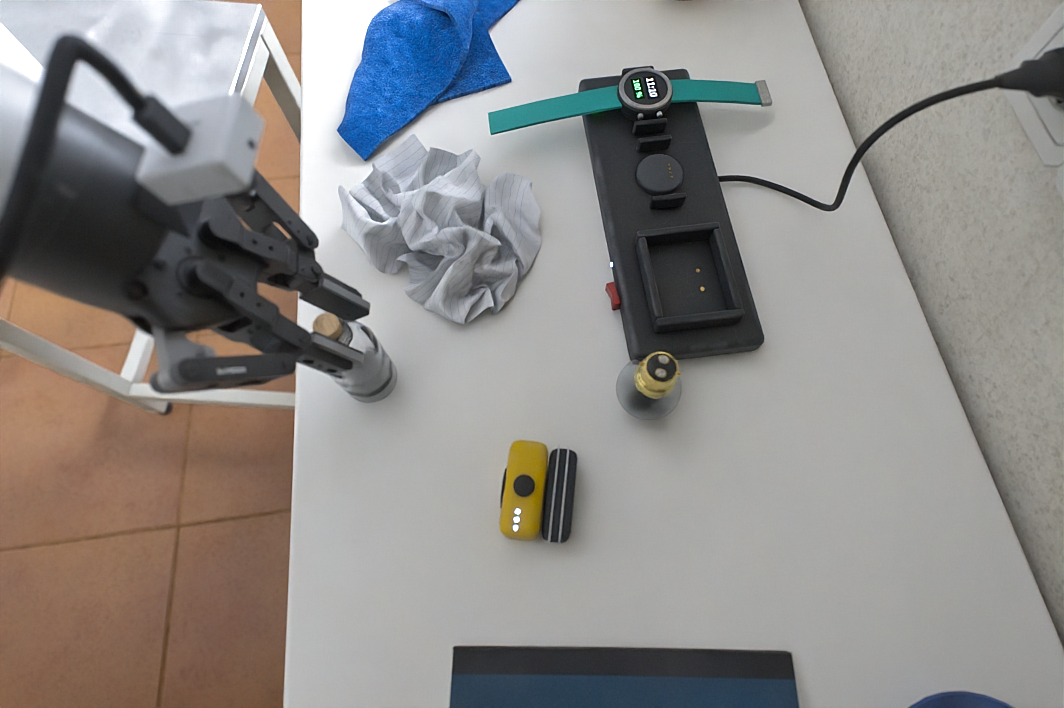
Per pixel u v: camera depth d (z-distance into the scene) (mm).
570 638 374
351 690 363
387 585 385
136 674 1037
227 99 221
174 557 1110
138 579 1094
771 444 420
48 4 682
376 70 528
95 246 234
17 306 1297
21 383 1233
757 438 422
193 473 1165
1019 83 319
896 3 472
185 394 1086
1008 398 409
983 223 412
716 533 398
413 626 376
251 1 1644
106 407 1214
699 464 415
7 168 210
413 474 411
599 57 557
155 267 266
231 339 315
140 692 1027
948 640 375
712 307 434
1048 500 388
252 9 682
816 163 513
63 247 229
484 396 433
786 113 533
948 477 413
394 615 378
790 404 432
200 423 1202
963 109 419
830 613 380
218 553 1111
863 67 520
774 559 392
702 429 424
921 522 401
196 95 635
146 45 660
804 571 389
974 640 375
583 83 515
